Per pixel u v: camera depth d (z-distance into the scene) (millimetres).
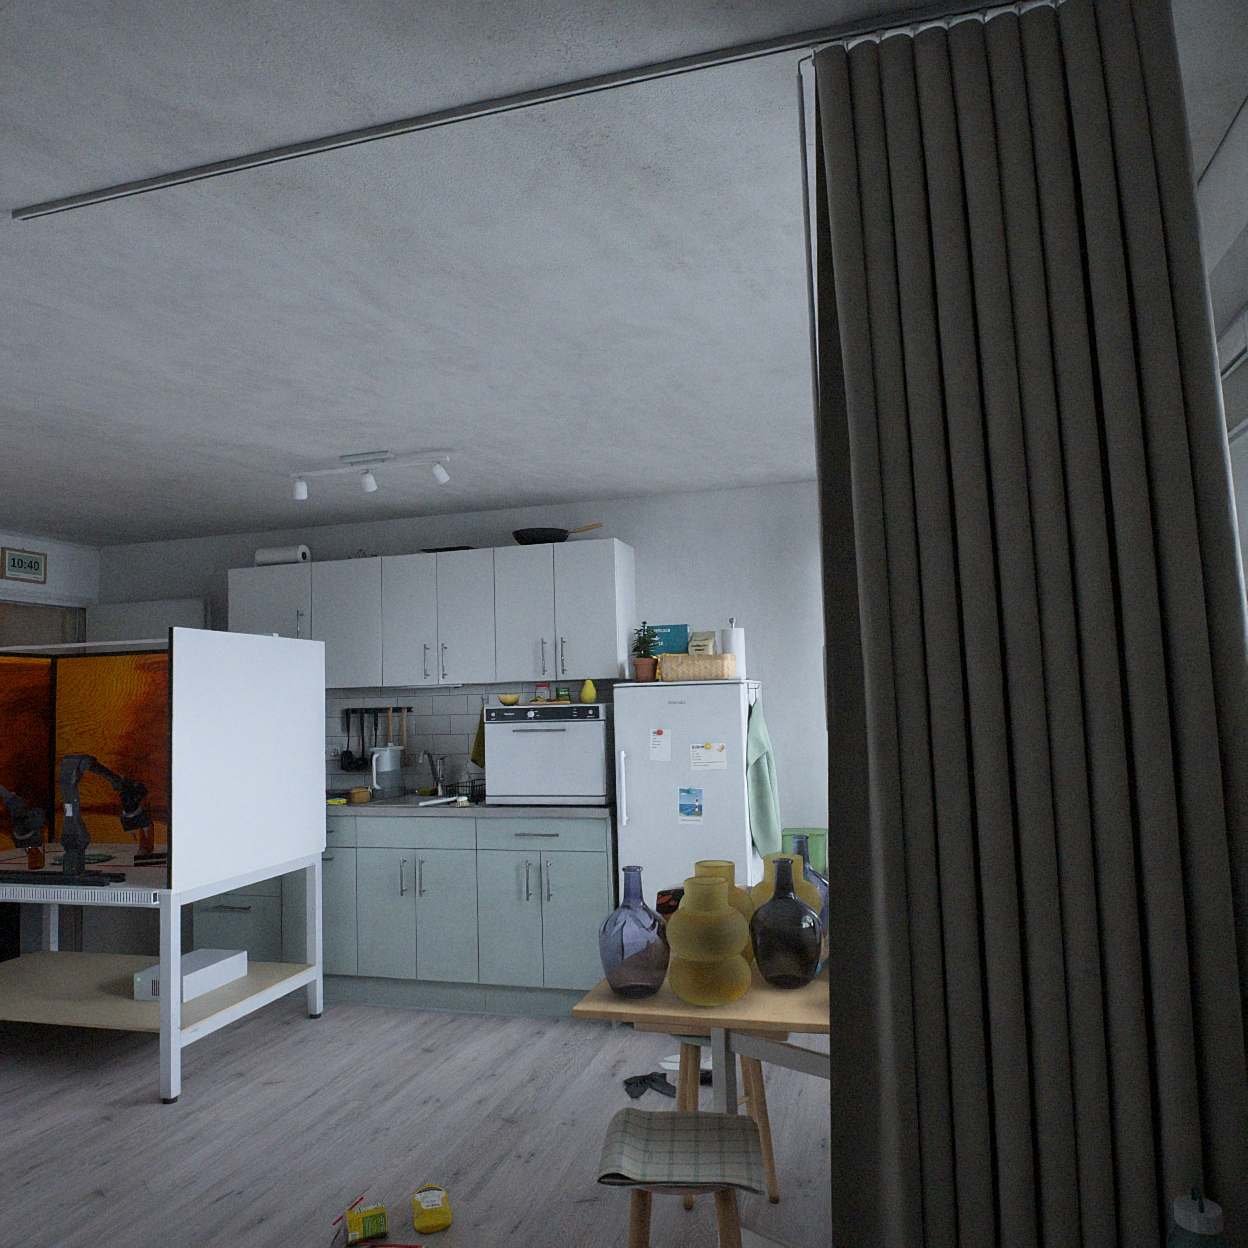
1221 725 1210
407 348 2656
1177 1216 1090
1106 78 1284
